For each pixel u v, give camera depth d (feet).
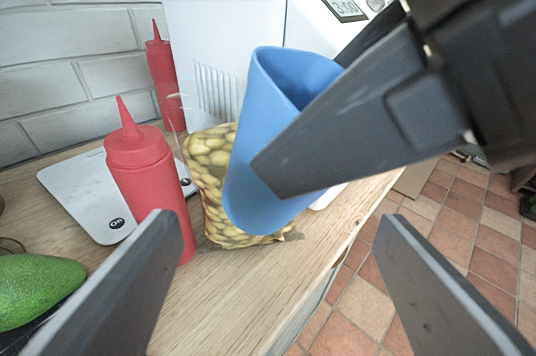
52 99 1.366
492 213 5.646
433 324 0.212
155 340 0.786
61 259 0.822
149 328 0.230
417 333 0.234
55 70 1.318
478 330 0.167
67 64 1.343
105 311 0.169
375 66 0.173
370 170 0.229
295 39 0.822
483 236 5.098
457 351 0.185
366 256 4.517
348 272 4.233
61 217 1.116
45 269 0.738
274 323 0.850
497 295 4.134
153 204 0.725
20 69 1.217
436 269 0.214
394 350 3.398
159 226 0.261
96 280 0.188
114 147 0.617
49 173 1.242
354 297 3.914
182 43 1.220
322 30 0.755
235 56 1.025
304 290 0.946
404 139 0.199
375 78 0.178
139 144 0.634
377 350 3.389
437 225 5.239
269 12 0.824
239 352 0.779
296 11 0.774
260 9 0.840
